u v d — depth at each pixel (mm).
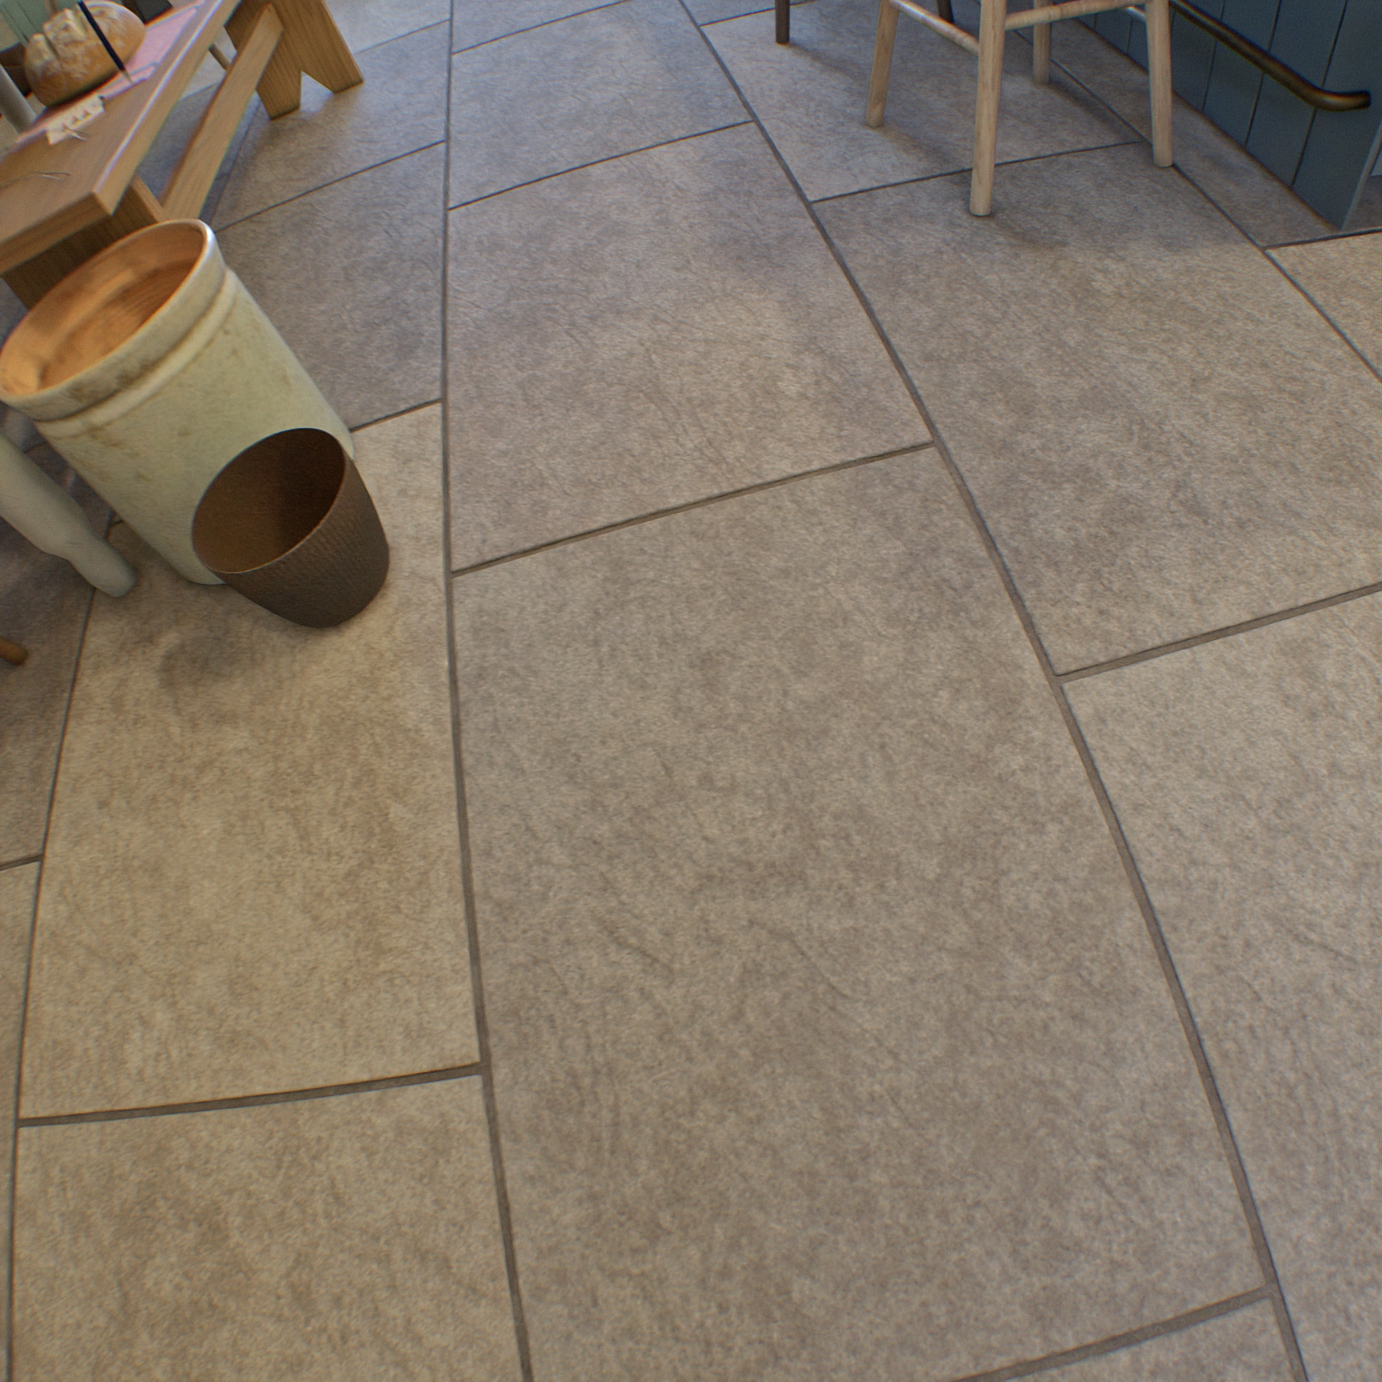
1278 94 957
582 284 1189
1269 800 667
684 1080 662
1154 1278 519
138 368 771
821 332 1041
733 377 1029
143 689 986
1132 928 646
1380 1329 459
